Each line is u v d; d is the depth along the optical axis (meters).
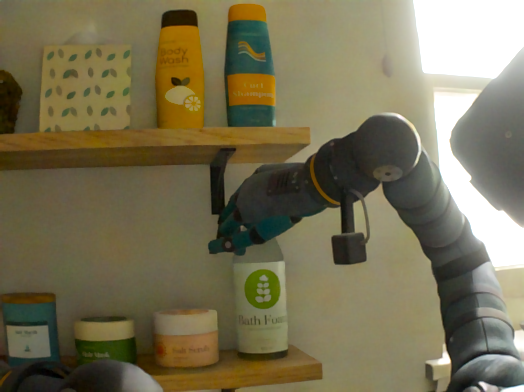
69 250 0.771
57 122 0.653
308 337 0.827
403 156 0.492
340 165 0.535
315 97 0.867
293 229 0.839
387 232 0.868
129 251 0.789
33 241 0.762
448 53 1.158
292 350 0.771
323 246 0.846
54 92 0.655
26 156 0.665
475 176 0.254
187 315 0.682
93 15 0.810
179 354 0.672
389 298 0.859
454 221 0.602
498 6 1.204
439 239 0.612
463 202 1.068
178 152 0.710
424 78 0.909
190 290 0.800
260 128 0.688
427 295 0.872
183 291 0.798
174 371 0.655
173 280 0.797
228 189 0.826
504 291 1.042
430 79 1.052
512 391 0.374
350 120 0.874
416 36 0.915
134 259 0.789
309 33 0.876
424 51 1.146
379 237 0.865
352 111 0.877
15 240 0.756
